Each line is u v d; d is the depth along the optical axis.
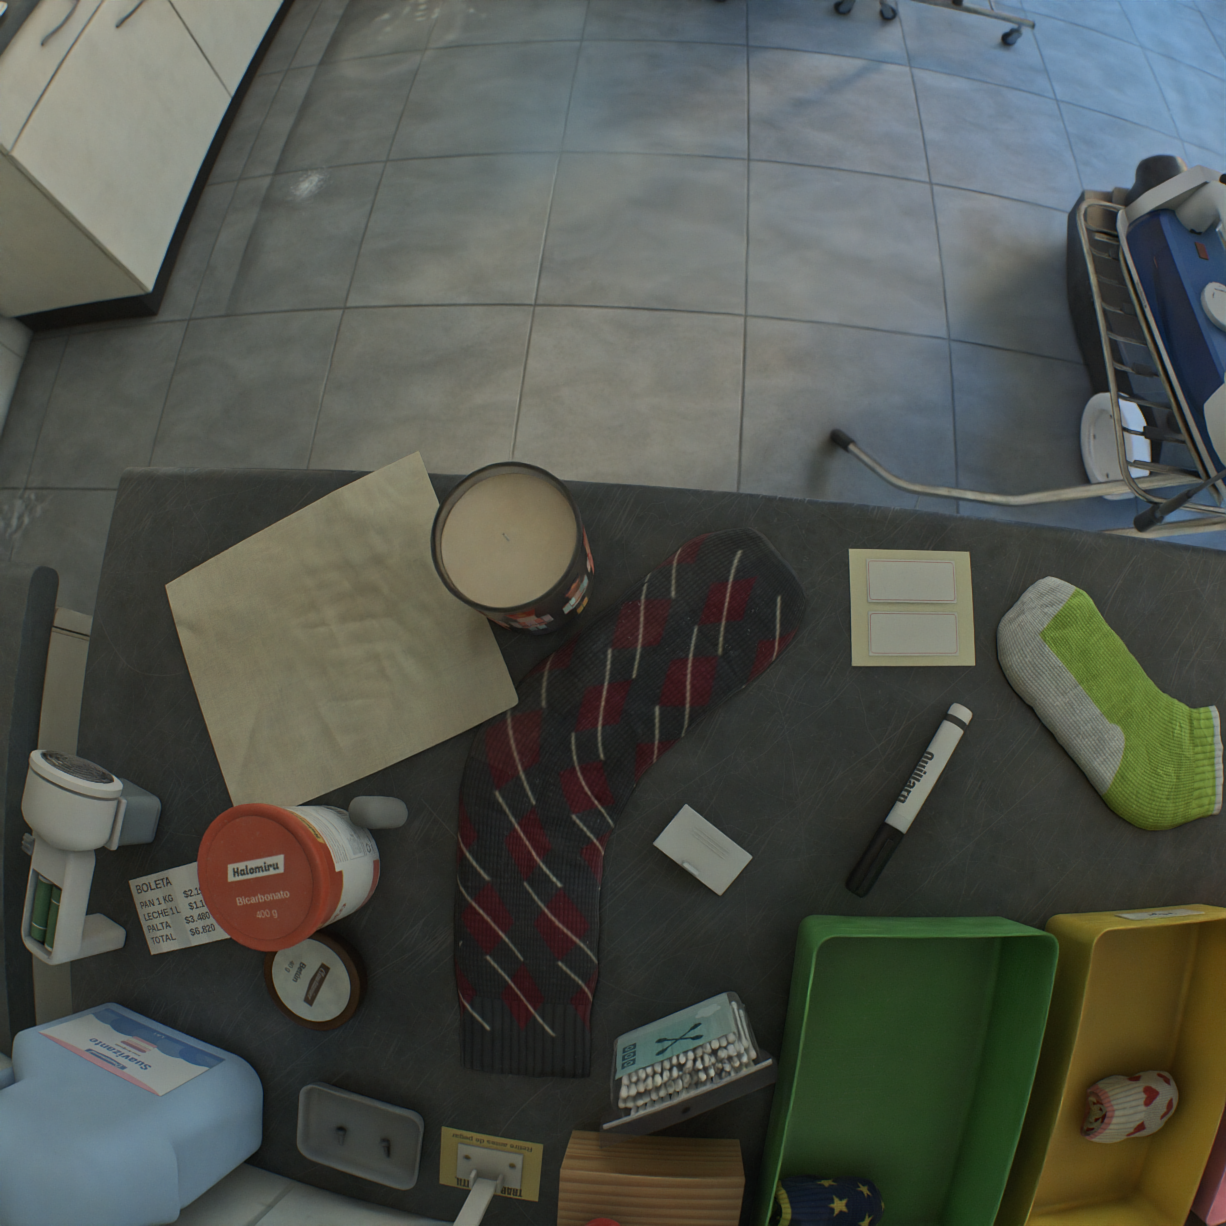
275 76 1.796
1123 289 1.297
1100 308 0.605
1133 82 1.593
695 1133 0.458
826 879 0.484
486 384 1.541
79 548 1.568
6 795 0.538
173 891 0.513
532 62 1.709
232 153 1.747
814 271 1.532
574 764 0.504
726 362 1.509
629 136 1.634
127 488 0.579
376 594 0.541
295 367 1.591
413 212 1.641
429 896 0.503
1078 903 0.463
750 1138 0.454
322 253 1.643
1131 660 0.483
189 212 1.695
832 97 1.621
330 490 0.560
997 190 1.543
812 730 0.503
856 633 0.511
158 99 1.359
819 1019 0.463
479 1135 0.467
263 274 1.650
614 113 1.652
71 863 0.432
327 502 0.556
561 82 1.686
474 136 1.672
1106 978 0.446
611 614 0.521
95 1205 0.282
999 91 1.601
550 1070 0.467
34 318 1.633
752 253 1.550
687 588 0.518
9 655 0.558
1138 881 0.460
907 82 1.619
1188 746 0.466
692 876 0.492
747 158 1.600
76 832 0.423
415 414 1.543
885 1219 0.427
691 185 1.594
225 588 0.553
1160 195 0.547
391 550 0.546
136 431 1.606
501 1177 0.453
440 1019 0.486
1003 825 0.479
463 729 0.519
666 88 1.657
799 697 0.507
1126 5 1.660
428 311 1.586
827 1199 0.404
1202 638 0.486
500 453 1.512
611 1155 0.428
